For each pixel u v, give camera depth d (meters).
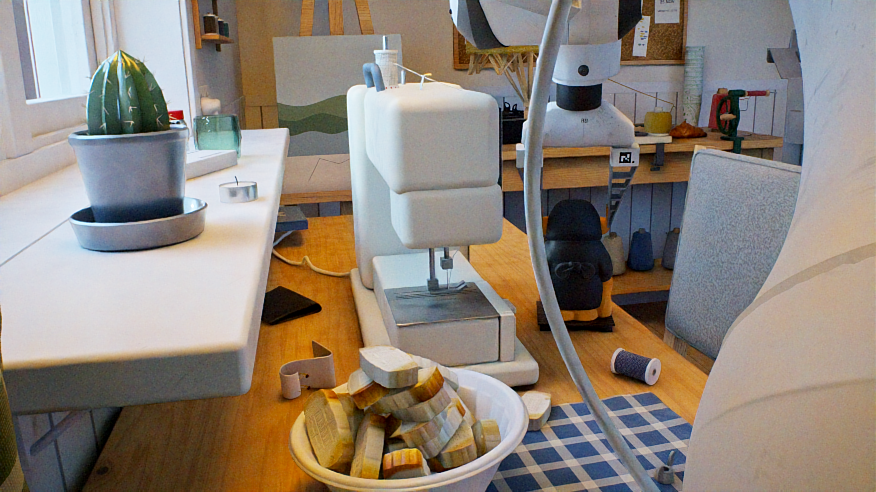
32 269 0.483
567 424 0.656
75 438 0.623
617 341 0.844
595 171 2.463
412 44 2.706
